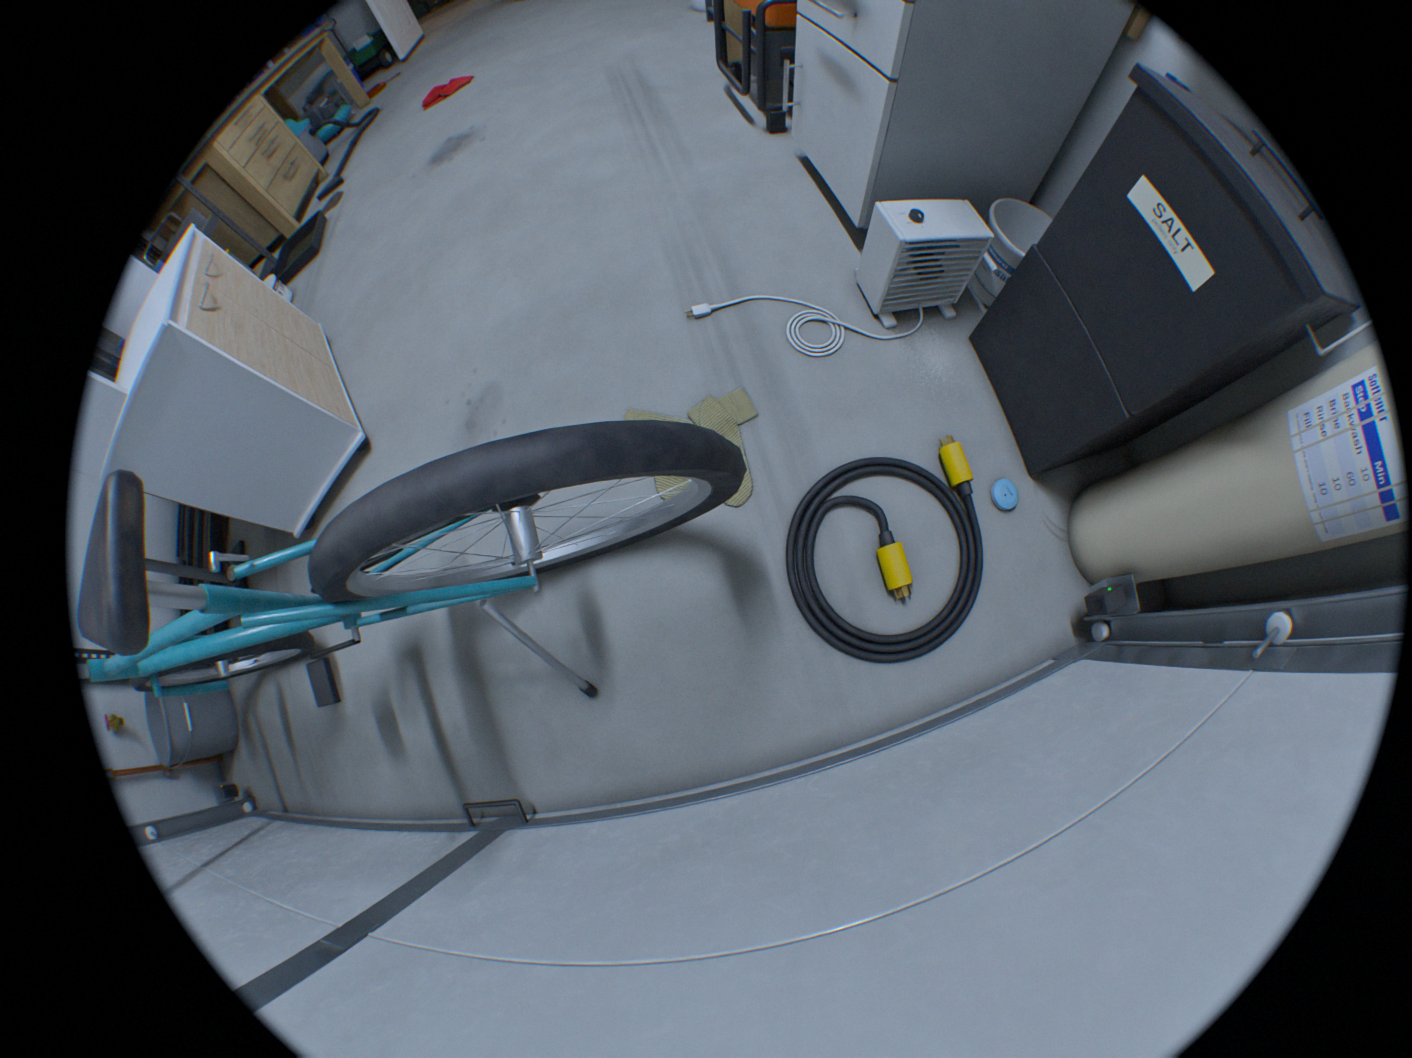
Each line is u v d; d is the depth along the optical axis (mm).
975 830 384
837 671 861
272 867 422
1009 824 364
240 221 864
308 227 1143
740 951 308
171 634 268
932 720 784
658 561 902
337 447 869
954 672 851
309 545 392
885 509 900
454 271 1040
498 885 490
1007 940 209
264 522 762
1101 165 355
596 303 991
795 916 345
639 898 437
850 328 949
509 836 699
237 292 526
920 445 915
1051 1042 100
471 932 354
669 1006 237
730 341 961
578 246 1023
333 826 739
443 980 249
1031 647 849
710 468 479
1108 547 740
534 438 348
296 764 855
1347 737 101
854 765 717
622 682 872
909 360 943
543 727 863
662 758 849
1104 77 372
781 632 875
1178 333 381
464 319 1009
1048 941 186
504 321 999
